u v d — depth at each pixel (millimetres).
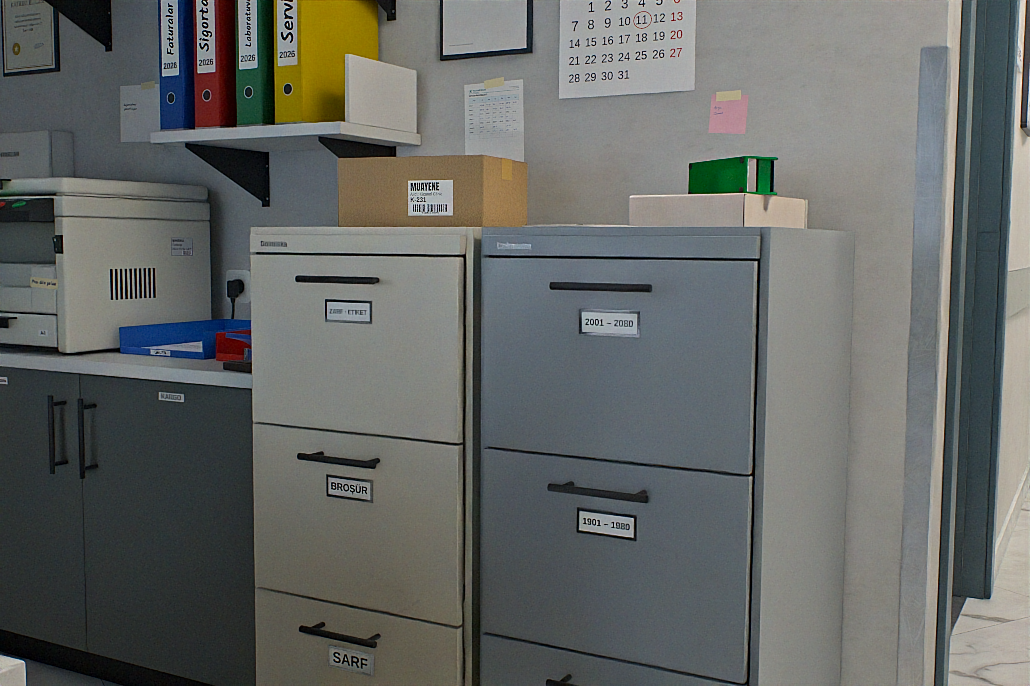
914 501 2049
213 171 2817
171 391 2236
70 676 2518
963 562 3126
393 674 1892
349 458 1904
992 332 3047
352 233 1891
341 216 2061
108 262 2480
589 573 1698
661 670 1653
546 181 2367
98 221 2450
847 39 2049
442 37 2451
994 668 2603
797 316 1700
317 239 1905
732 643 1595
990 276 3039
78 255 2407
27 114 3136
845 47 2052
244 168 2663
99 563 2376
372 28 2507
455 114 2463
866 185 2051
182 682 2377
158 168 2908
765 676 1634
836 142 2072
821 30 2070
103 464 2347
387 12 2504
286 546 1986
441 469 1814
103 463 2347
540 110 2362
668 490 1625
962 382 3082
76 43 3021
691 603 1621
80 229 2409
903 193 2021
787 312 1647
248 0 2345
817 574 1905
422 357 1816
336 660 1947
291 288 1938
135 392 2286
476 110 2435
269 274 1959
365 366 1873
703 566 1608
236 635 2199
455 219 1972
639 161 2262
